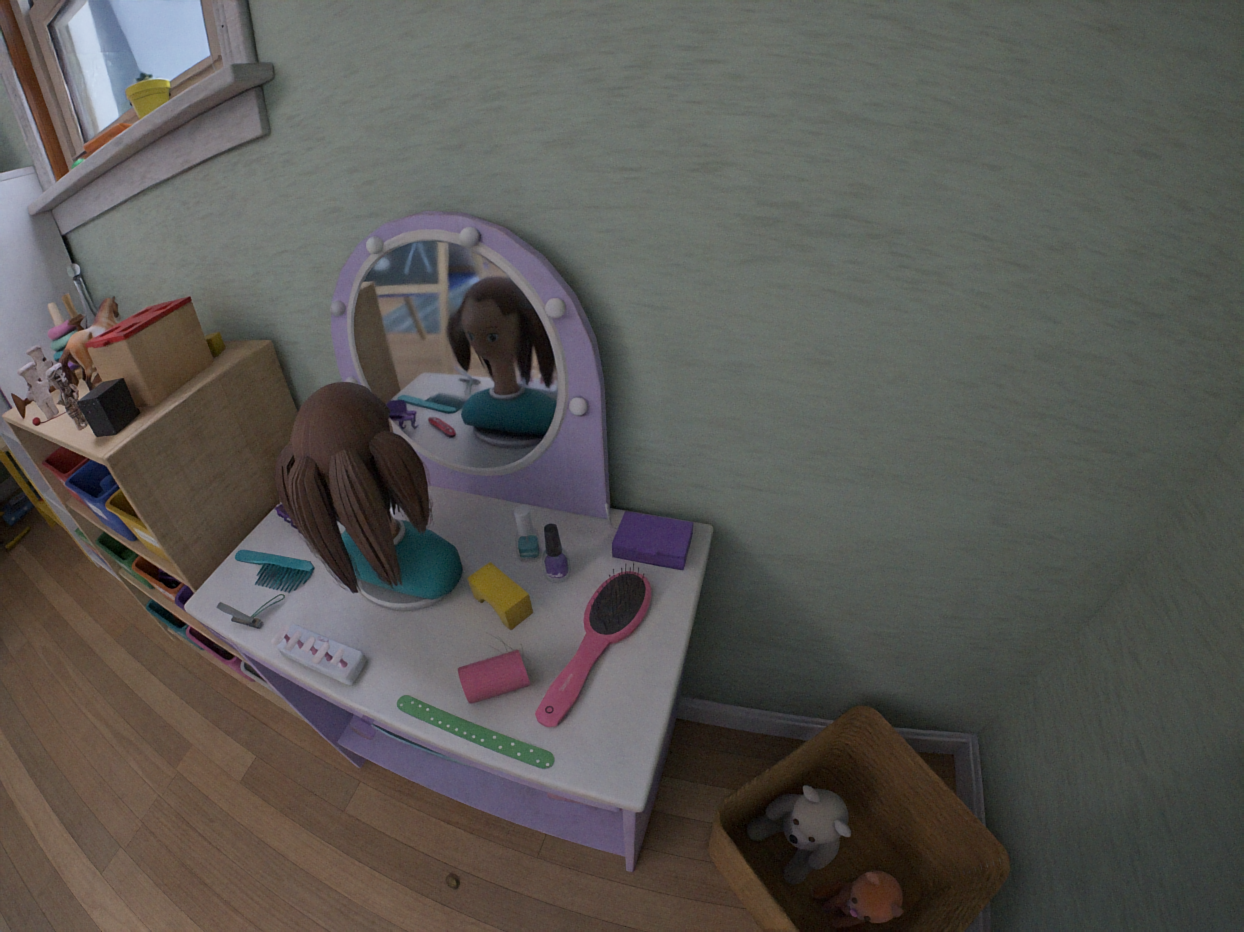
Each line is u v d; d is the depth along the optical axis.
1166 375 0.349
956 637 0.684
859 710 0.771
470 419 0.637
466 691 0.445
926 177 0.354
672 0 0.322
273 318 0.693
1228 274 0.265
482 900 0.733
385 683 0.482
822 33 0.306
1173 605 0.402
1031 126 0.286
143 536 0.622
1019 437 0.467
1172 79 0.205
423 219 0.481
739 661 0.872
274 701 0.997
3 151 0.612
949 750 0.877
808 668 0.832
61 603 1.233
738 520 0.671
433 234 0.486
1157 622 0.424
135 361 0.501
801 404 0.541
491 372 0.582
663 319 0.530
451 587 0.558
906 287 0.424
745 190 0.421
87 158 0.496
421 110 0.442
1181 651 0.371
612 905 0.730
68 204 0.642
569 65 0.383
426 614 0.557
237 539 0.685
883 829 0.771
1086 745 0.497
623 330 0.552
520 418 0.612
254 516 0.718
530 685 0.485
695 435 0.610
